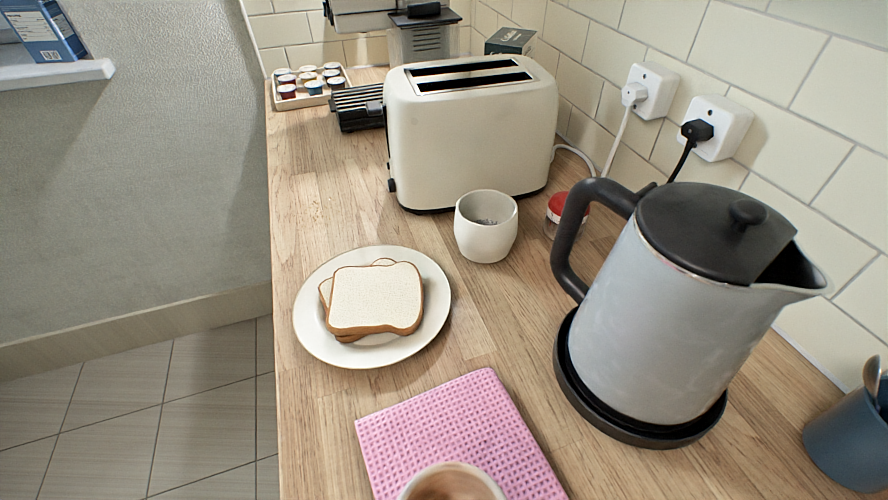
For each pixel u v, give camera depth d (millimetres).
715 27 482
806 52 401
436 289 527
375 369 462
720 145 477
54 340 1389
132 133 1063
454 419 400
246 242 1402
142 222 1231
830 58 383
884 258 381
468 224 533
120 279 1334
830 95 390
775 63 429
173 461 1243
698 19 500
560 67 797
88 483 1200
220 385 1423
